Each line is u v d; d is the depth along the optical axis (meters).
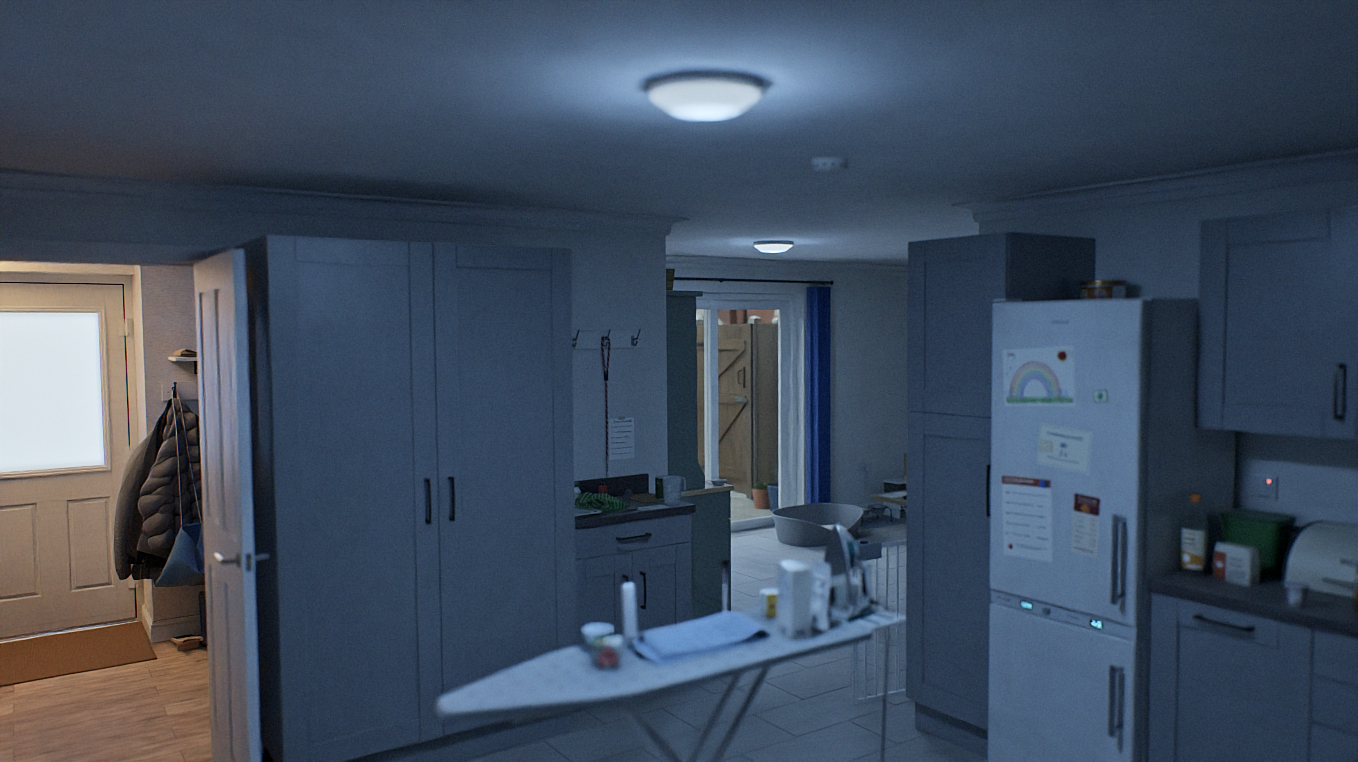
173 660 5.224
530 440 4.033
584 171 3.528
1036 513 3.546
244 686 3.261
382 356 3.671
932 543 4.087
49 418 5.618
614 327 4.920
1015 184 3.933
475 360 3.882
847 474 8.944
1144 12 1.774
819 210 4.765
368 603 3.681
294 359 3.483
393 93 2.342
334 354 3.571
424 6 1.713
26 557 5.576
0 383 5.479
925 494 4.108
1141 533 3.247
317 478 3.556
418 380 3.743
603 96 2.388
